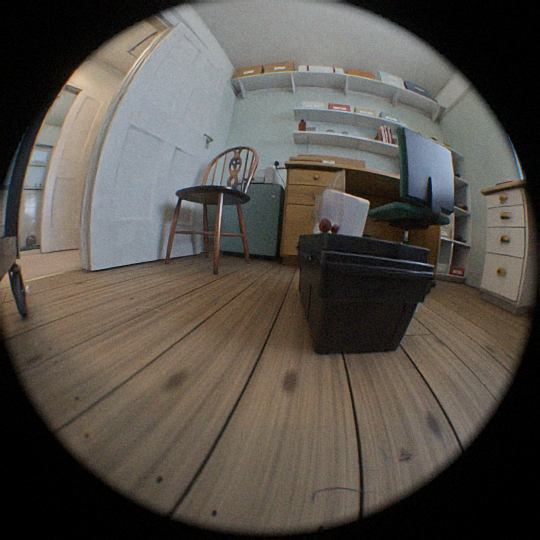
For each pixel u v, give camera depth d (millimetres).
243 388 192
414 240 1231
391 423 109
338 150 1459
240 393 181
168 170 906
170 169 919
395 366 214
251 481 64
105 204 564
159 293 477
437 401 108
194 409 142
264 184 1287
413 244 1248
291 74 1160
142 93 479
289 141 1564
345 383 197
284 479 67
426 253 213
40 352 84
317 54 930
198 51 603
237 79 1287
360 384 190
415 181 573
